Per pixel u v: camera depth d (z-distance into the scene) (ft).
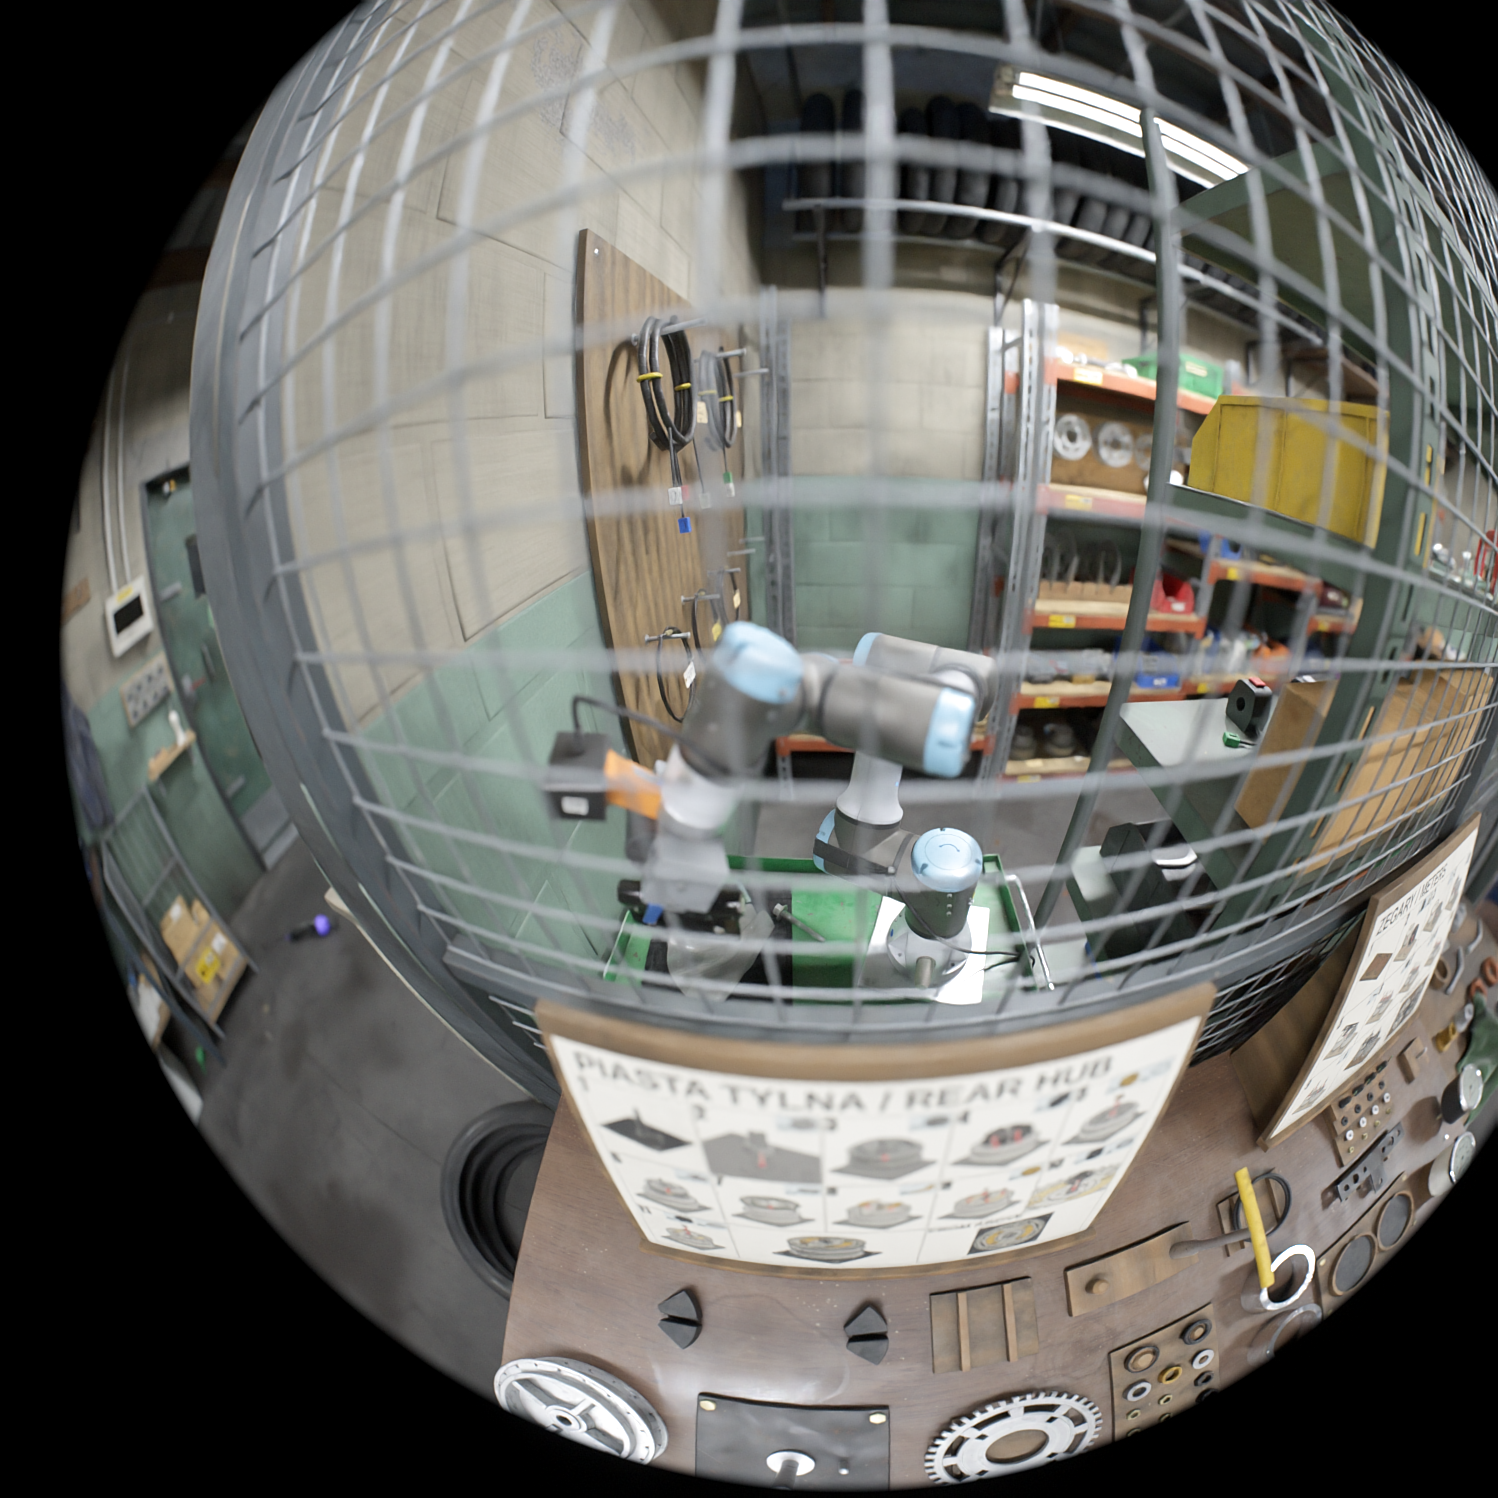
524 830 1.485
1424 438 0.418
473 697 1.256
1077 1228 0.670
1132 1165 0.666
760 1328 0.469
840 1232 0.667
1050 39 2.933
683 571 3.248
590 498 1.916
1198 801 1.457
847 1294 0.612
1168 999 0.681
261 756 0.548
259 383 0.282
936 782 7.291
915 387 6.100
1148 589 0.466
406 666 0.949
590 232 1.419
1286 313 3.821
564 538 1.799
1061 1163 0.662
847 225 4.386
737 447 4.688
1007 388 5.870
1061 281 5.300
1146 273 4.278
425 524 0.990
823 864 1.967
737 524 4.878
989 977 1.923
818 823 6.495
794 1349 0.401
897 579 7.263
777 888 2.427
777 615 5.768
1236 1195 0.551
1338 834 0.963
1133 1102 0.659
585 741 1.072
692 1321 0.449
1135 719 1.993
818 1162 0.661
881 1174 0.661
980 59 3.574
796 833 6.311
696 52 0.217
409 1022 2.785
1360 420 0.696
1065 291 5.362
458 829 1.123
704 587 3.777
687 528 2.427
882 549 7.075
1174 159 2.296
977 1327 0.440
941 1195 0.663
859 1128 0.658
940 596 7.372
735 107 2.895
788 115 4.255
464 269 0.866
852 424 6.331
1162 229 1.180
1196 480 1.577
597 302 1.649
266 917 2.679
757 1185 0.663
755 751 1.070
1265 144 2.875
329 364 0.318
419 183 0.514
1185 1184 0.718
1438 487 0.355
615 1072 0.658
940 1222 0.666
